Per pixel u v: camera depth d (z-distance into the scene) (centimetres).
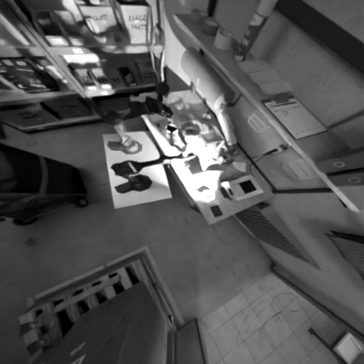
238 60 56.4
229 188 76.9
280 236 108.4
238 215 159.9
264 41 55.8
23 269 121.0
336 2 36.8
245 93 51.8
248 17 56.4
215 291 139.0
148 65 143.2
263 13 41.8
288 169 77.0
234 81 53.4
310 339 137.6
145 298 109.2
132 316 86.3
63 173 131.4
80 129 181.0
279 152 76.6
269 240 134.7
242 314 135.8
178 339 115.7
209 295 136.9
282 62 54.1
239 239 162.5
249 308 138.7
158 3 102.7
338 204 63.1
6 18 83.4
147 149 101.9
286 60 52.7
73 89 138.2
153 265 138.3
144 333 86.7
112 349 68.3
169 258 143.0
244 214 141.3
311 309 147.8
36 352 96.5
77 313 107.1
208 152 97.8
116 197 85.6
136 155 98.6
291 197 85.8
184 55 79.1
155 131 96.9
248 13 55.7
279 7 45.3
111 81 151.0
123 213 151.7
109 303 107.0
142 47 117.0
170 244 148.1
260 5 40.8
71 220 140.9
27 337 98.3
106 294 114.2
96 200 152.0
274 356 127.9
